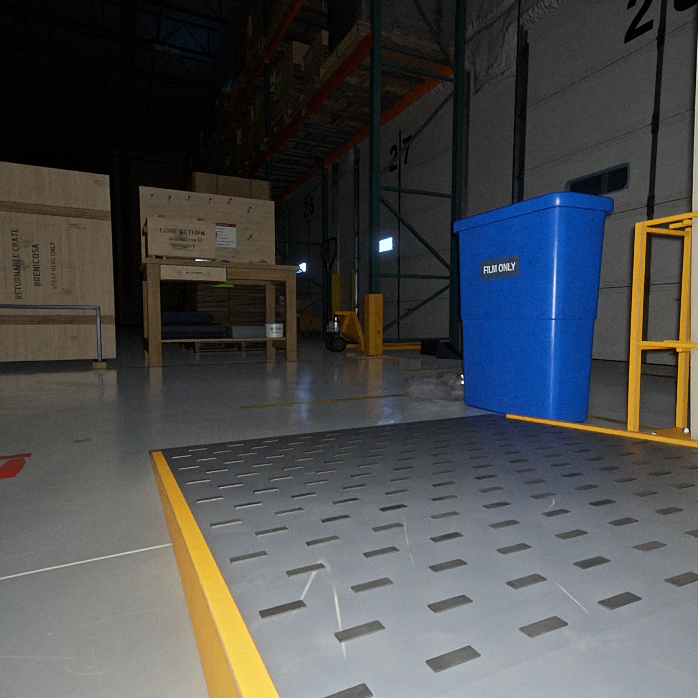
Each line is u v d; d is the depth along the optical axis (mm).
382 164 7617
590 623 456
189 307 5806
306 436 1472
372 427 1615
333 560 601
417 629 451
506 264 1775
